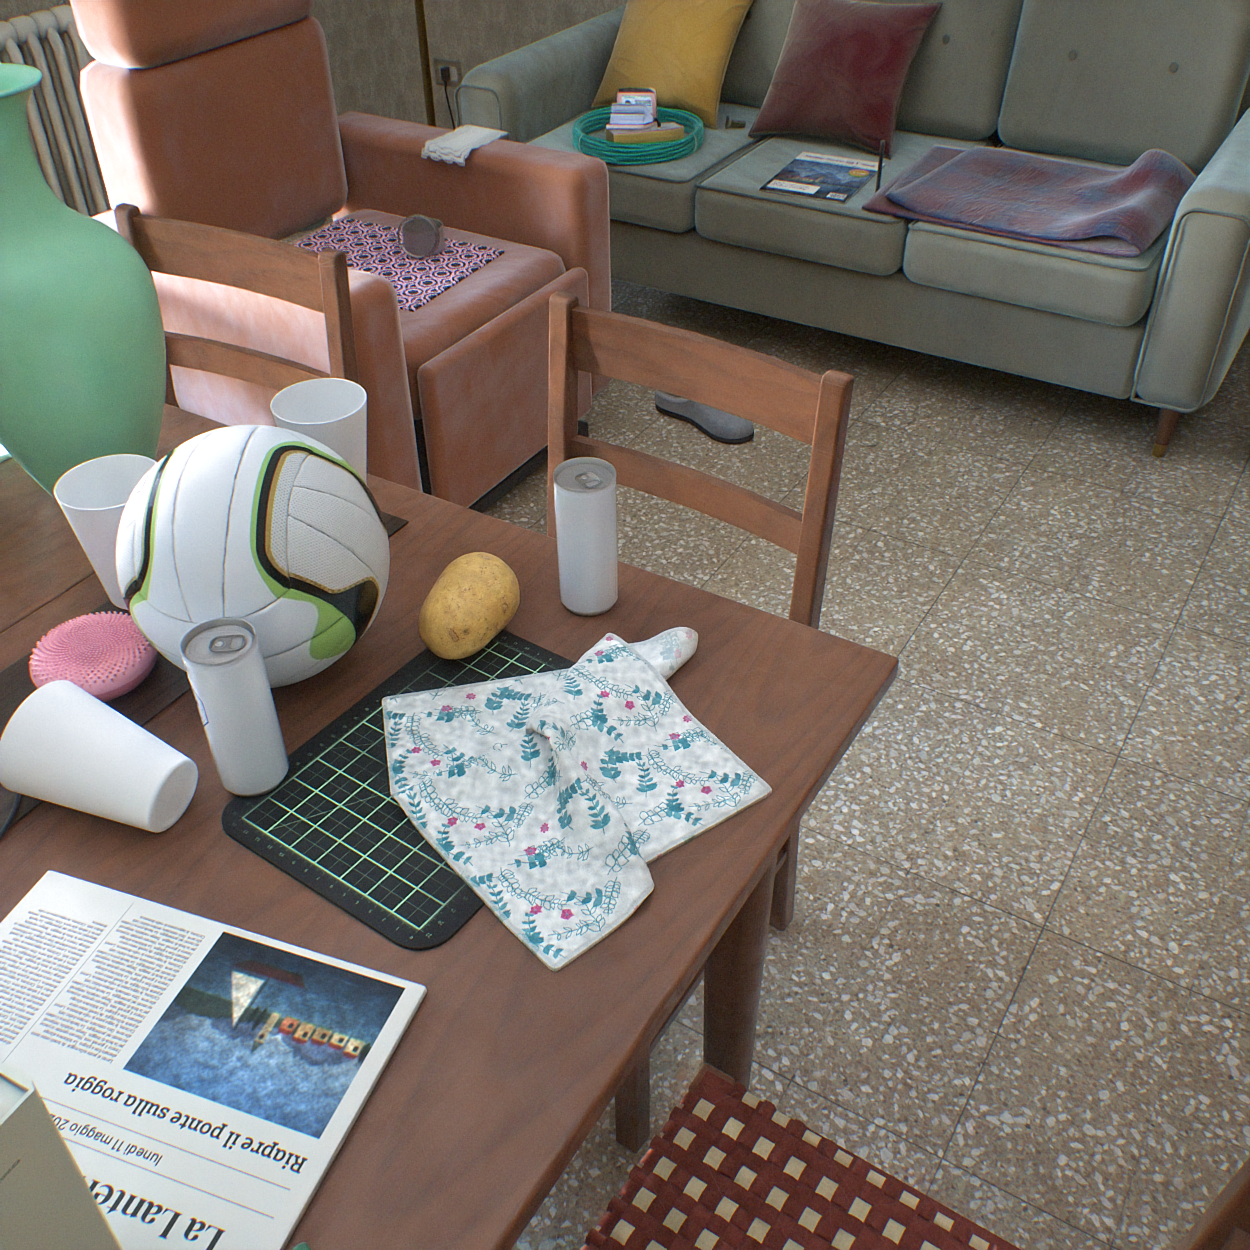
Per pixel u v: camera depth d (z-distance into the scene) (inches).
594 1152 61.00
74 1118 29.72
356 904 34.70
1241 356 123.63
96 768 35.73
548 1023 31.78
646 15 128.28
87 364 46.00
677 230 119.55
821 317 117.56
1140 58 111.24
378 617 44.88
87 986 32.61
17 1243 22.38
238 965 33.02
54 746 35.86
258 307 84.98
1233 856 74.51
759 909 48.13
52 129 125.54
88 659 40.88
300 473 37.91
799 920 71.54
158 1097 30.10
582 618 44.59
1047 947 69.75
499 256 99.99
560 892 34.86
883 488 106.46
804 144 122.98
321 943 33.85
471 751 39.10
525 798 37.49
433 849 36.19
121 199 95.01
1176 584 95.22
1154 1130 61.27
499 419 96.72
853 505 104.54
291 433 39.74
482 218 104.74
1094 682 86.78
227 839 36.82
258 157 99.66
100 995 32.38
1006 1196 58.89
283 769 38.04
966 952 69.60
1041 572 96.76
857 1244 39.38
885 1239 39.47
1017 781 79.63
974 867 74.28
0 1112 21.49
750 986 51.18
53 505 51.08
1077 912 71.57
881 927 71.04
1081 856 74.76
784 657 42.69
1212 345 99.50
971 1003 67.06
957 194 109.50
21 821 37.55
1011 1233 57.54
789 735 39.73
